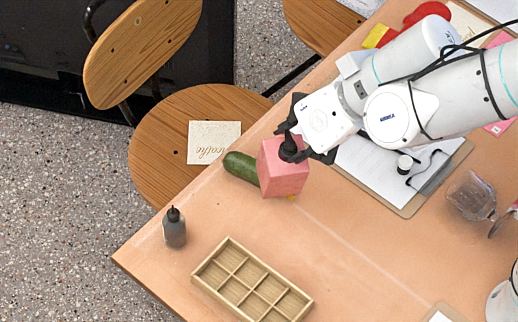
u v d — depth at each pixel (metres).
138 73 2.453
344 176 2.179
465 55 1.525
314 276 2.055
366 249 2.090
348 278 2.055
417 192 2.161
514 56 1.471
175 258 2.068
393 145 1.592
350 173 2.179
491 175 2.192
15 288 2.864
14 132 3.137
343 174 2.180
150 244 2.084
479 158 2.214
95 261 2.913
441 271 2.069
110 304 2.845
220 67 2.962
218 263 2.042
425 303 2.030
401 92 1.573
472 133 2.248
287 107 2.273
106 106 2.389
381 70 1.725
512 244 2.105
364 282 2.051
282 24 3.390
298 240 2.097
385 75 1.722
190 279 2.045
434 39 1.666
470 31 2.399
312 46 2.740
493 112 1.513
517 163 2.210
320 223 2.119
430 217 2.134
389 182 2.169
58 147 3.113
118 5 2.809
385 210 2.140
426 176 2.180
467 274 2.067
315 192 2.159
